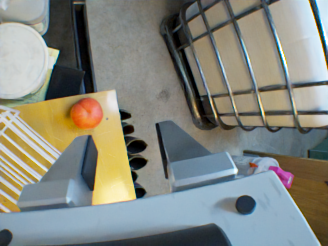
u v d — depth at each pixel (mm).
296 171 1566
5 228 54
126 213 58
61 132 518
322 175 1353
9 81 402
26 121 474
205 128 1727
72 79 598
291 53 851
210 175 72
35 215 58
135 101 1550
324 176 1338
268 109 1107
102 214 58
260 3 862
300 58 825
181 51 1613
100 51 1410
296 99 928
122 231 53
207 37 1266
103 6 1398
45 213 59
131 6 1502
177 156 85
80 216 58
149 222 55
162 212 57
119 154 595
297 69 860
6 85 399
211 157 78
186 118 1767
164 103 1665
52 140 507
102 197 573
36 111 485
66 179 76
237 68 1178
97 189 566
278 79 974
